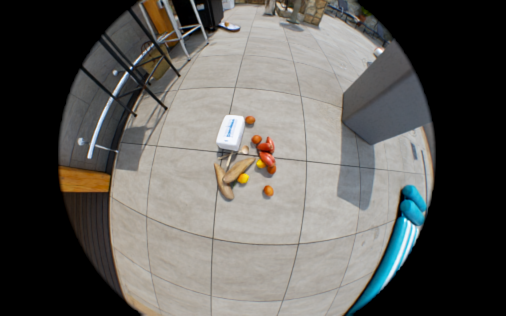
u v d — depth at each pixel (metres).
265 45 0.783
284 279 0.389
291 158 0.538
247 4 1.446
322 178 0.513
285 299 0.347
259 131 0.570
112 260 0.344
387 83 0.226
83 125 0.304
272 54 0.741
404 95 0.179
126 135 0.582
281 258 0.424
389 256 0.288
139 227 0.444
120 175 0.514
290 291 0.363
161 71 0.671
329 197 0.490
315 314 0.279
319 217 0.468
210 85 0.650
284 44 0.800
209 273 0.401
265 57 0.727
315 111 0.604
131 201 0.479
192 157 0.541
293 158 0.538
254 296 0.361
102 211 0.445
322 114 0.600
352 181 0.504
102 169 0.492
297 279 0.384
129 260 0.373
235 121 0.502
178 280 0.375
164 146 0.557
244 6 1.357
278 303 0.340
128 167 0.528
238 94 0.627
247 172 0.525
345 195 0.488
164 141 0.564
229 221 0.473
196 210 0.483
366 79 0.376
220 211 0.484
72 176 0.212
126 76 0.475
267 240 0.450
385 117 0.326
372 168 0.518
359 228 0.434
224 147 0.507
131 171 0.522
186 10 0.561
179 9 0.528
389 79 0.212
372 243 0.394
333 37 0.992
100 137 0.459
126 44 0.400
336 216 0.464
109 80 0.411
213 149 0.550
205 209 0.485
